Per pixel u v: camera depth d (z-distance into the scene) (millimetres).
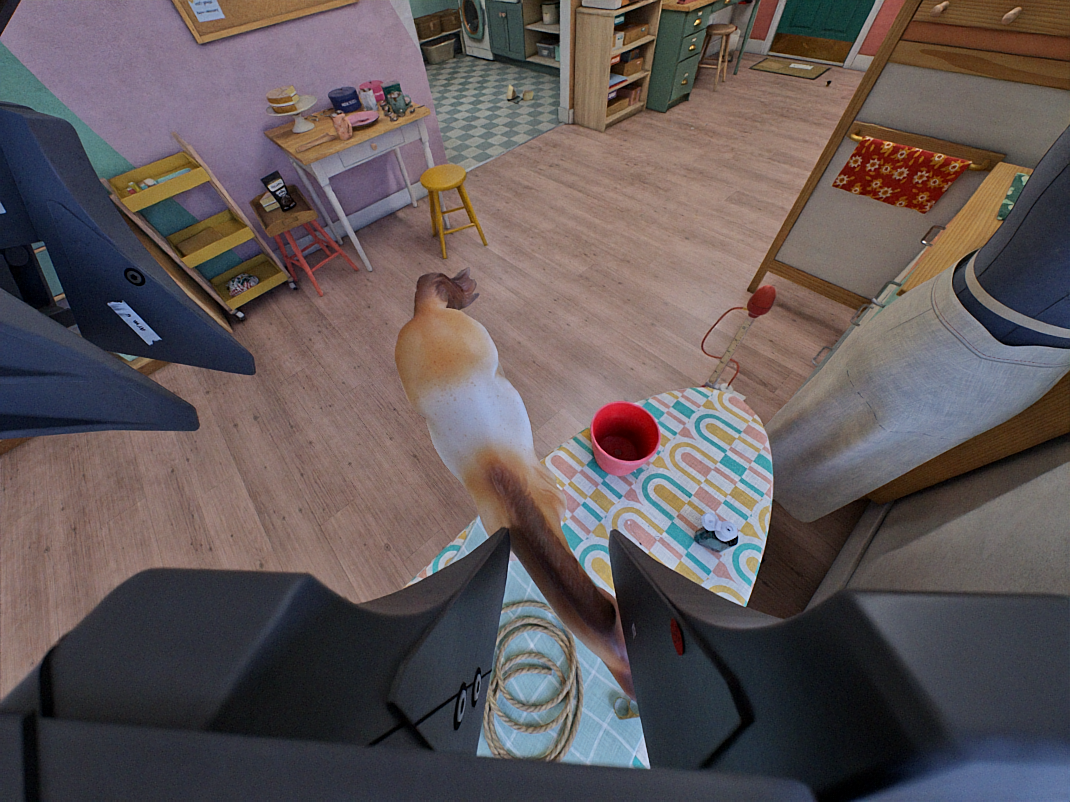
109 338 176
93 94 1626
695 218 2502
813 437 814
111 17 1541
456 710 75
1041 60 995
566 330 2011
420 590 77
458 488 1549
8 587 1464
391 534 1463
